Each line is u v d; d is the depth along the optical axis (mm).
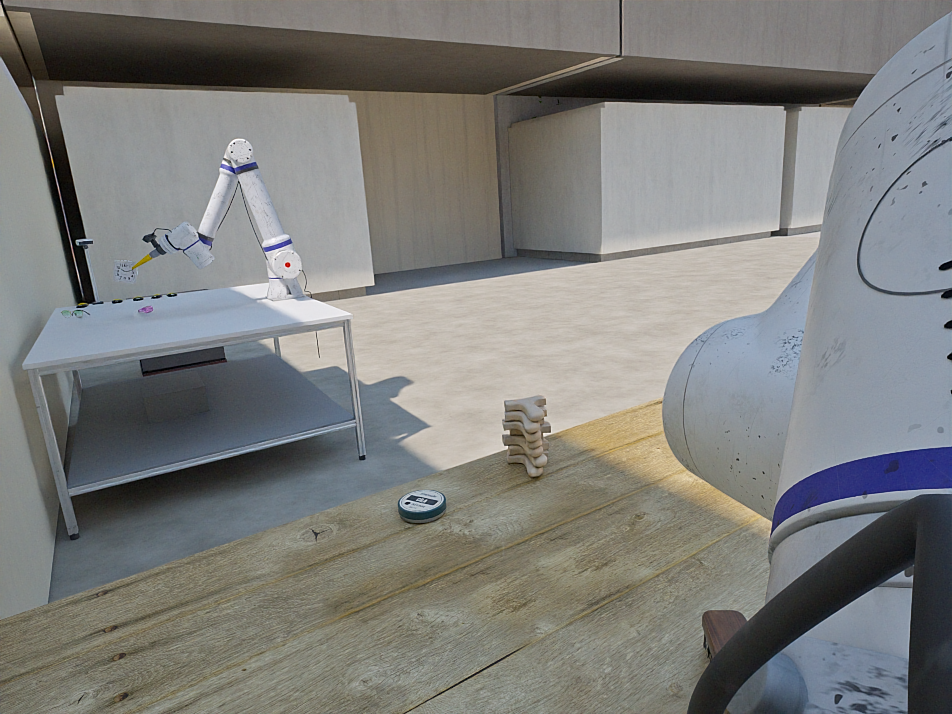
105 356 2451
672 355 4653
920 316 110
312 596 777
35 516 2217
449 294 8292
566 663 640
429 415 3702
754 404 283
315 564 846
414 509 936
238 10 7284
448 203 13503
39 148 7329
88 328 3008
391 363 4949
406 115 12643
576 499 976
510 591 761
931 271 113
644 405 1373
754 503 295
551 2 9479
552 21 9549
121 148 7636
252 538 923
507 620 710
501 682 621
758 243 12158
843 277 136
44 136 9292
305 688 630
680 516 907
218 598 786
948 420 95
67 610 782
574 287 8194
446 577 798
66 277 7133
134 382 3979
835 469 109
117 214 7737
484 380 4331
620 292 7573
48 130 9652
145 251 7969
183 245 3144
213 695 629
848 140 169
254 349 5765
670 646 654
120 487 2990
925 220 121
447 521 935
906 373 106
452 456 3094
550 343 5263
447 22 8661
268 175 8585
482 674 633
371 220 12653
